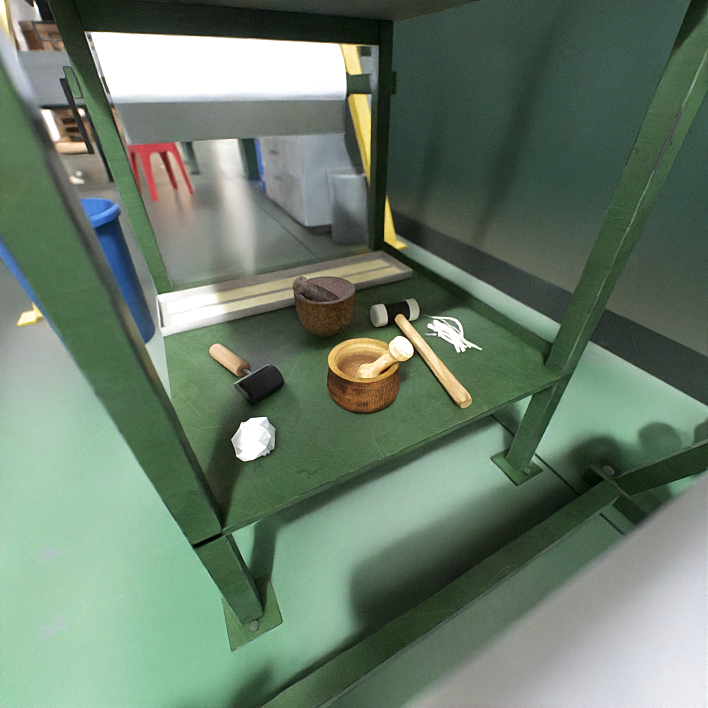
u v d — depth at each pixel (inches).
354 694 21.09
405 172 78.46
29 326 54.29
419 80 66.70
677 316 40.73
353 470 19.53
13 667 21.92
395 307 30.54
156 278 35.44
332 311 27.32
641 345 45.09
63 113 319.64
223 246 82.06
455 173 65.33
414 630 22.08
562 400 41.35
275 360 27.45
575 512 28.29
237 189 129.51
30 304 59.94
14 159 7.03
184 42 33.46
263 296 35.53
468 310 33.69
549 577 26.24
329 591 25.54
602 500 29.11
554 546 28.05
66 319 9.00
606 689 2.55
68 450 35.50
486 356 27.88
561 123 46.16
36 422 38.49
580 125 44.19
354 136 79.48
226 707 20.60
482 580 24.36
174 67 33.16
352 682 20.10
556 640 3.41
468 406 23.48
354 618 24.21
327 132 42.66
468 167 62.19
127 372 10.51
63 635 23.30
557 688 2.77
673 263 39.66
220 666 22.12
